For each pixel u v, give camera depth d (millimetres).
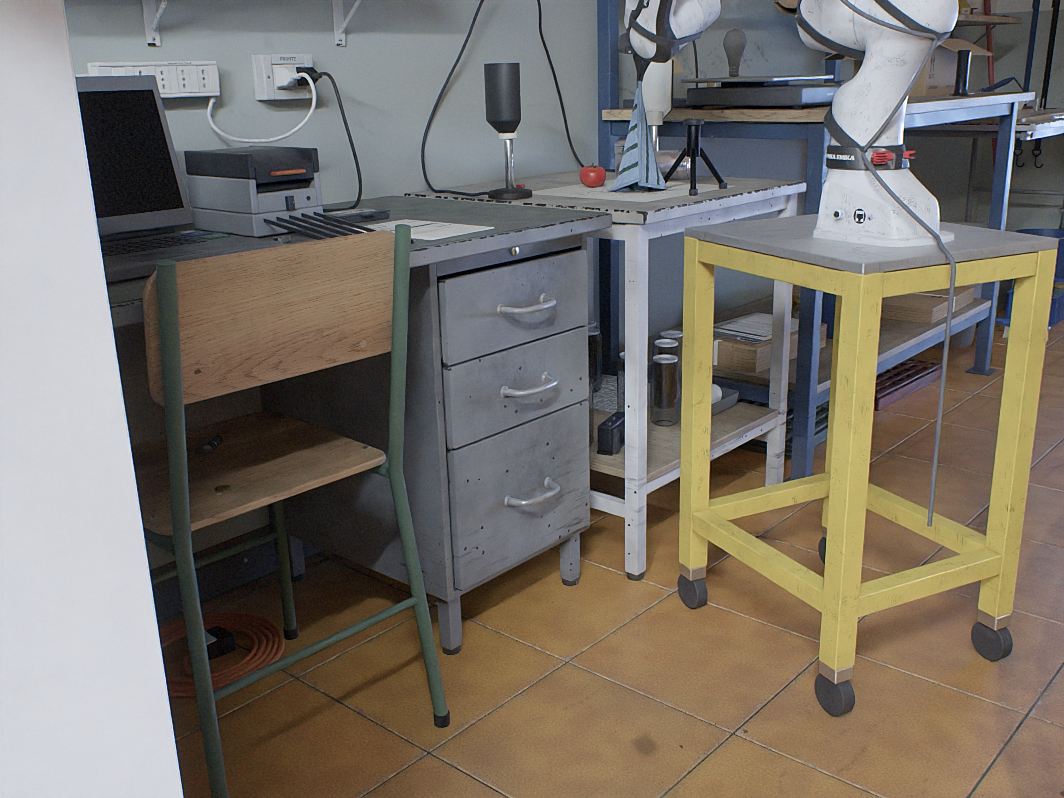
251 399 2048
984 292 3440
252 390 2046
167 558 2030
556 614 2024
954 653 1853
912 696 1731
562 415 1956
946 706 1701
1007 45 4778
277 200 1711
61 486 772
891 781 1527
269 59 1961
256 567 2195
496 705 1737
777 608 2024
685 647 1896
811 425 2564
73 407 761
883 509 1995
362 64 2167
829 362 2762
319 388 1928
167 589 2043
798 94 2375
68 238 729
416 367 1733
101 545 795
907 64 1574
